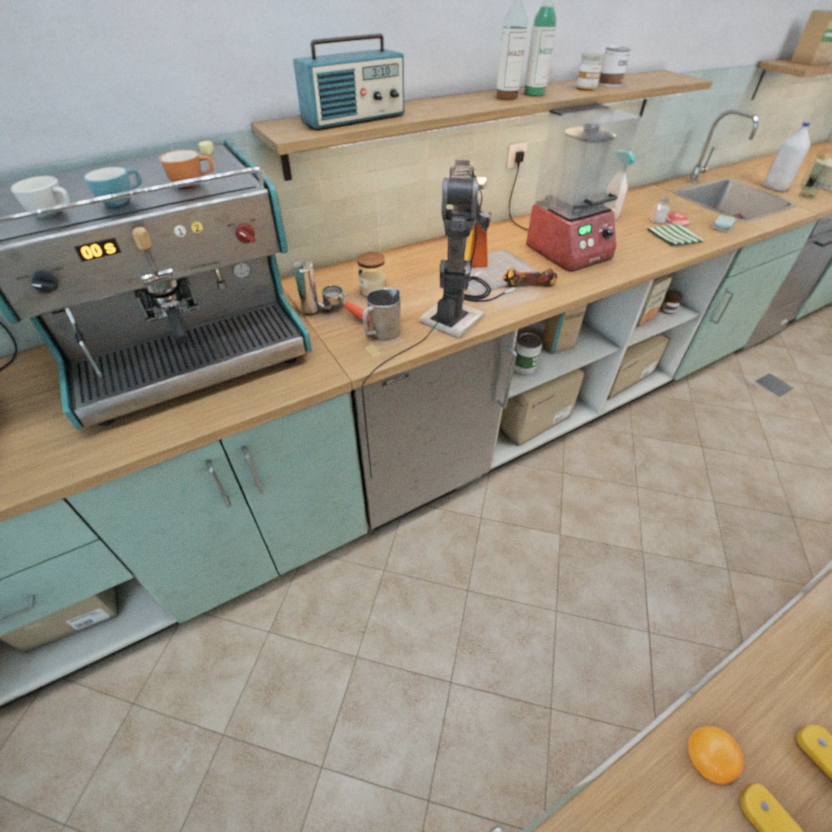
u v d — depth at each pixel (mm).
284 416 1251
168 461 1150
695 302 2218
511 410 2078
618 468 2202
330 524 1682
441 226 1843
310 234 1594
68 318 1118
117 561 1271
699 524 1991
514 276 1558
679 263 1734
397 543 1931
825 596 851
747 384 2616
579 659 1619
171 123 1214
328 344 1377
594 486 2130
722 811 636
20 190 908
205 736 1454
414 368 1394
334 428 1379
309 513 1577
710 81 1763
